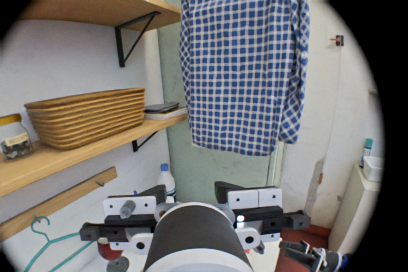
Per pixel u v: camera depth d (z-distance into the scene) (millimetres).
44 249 451
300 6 338
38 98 448
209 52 478
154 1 439
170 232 88
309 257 349
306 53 354
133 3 421
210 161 833
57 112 320
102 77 598
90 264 628
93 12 440
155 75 809
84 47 528
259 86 444
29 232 460
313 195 1491
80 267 611
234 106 503
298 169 1506
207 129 555
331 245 1328
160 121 555
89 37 534
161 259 71
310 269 337
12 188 252
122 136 429
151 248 90
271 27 373
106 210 143
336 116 1221
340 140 1251
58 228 535
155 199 144
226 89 496
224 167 800
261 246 128
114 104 420
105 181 647
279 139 458
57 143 356
